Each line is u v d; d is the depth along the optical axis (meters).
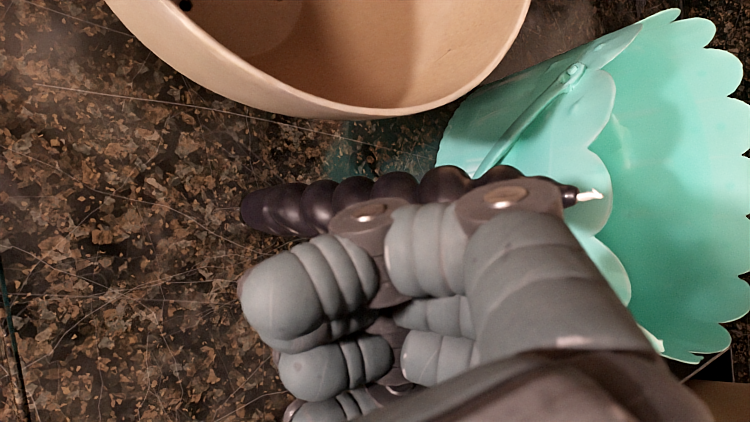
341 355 0.097
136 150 0.237
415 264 0.072
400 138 0.326
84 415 0.223
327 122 0.296
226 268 0.260
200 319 0.252
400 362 0.104
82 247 0.224
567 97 0.261
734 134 0.344
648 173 0.394
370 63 0.250
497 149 0.283
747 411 0.351
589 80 0.254
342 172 0.301
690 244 0.368
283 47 0.271
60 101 0.220
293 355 0.097
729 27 0.512
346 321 0.089
